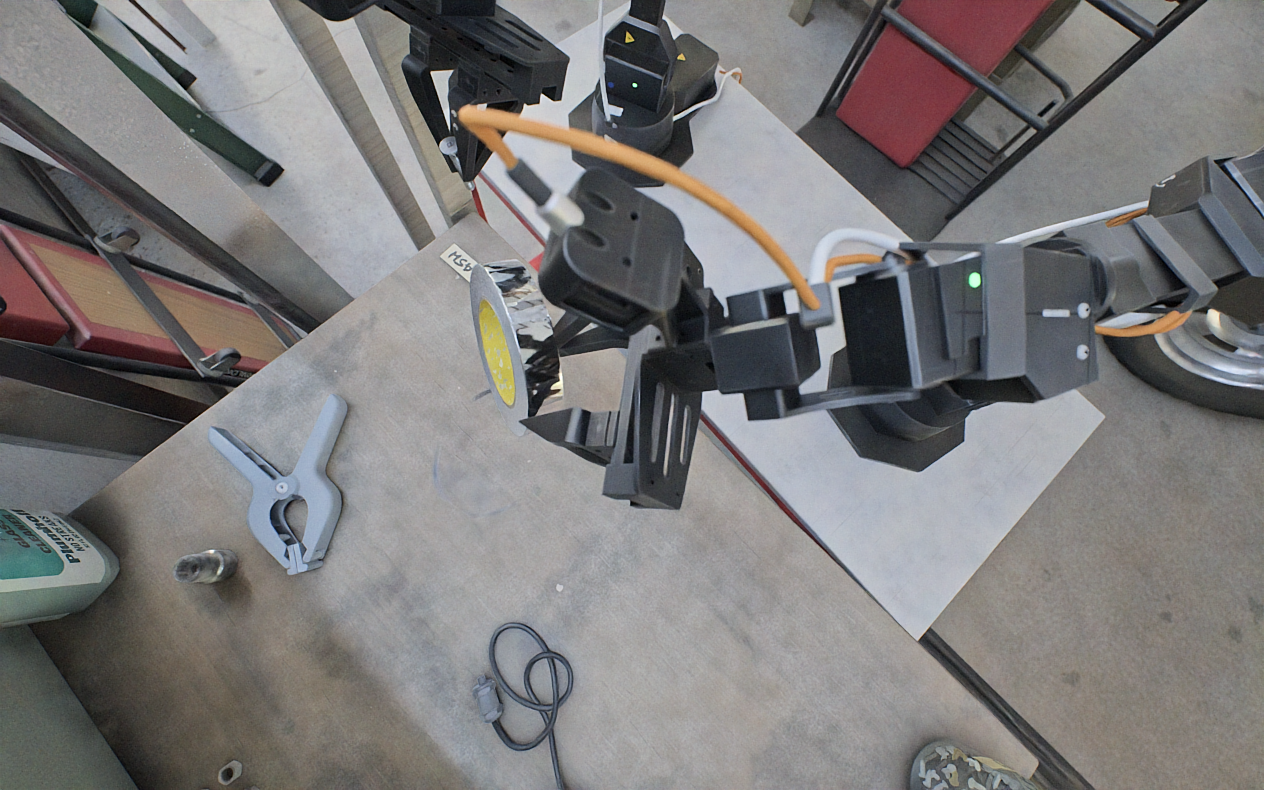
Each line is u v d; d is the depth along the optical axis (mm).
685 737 466
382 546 495
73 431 522
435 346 556
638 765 457
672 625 492
